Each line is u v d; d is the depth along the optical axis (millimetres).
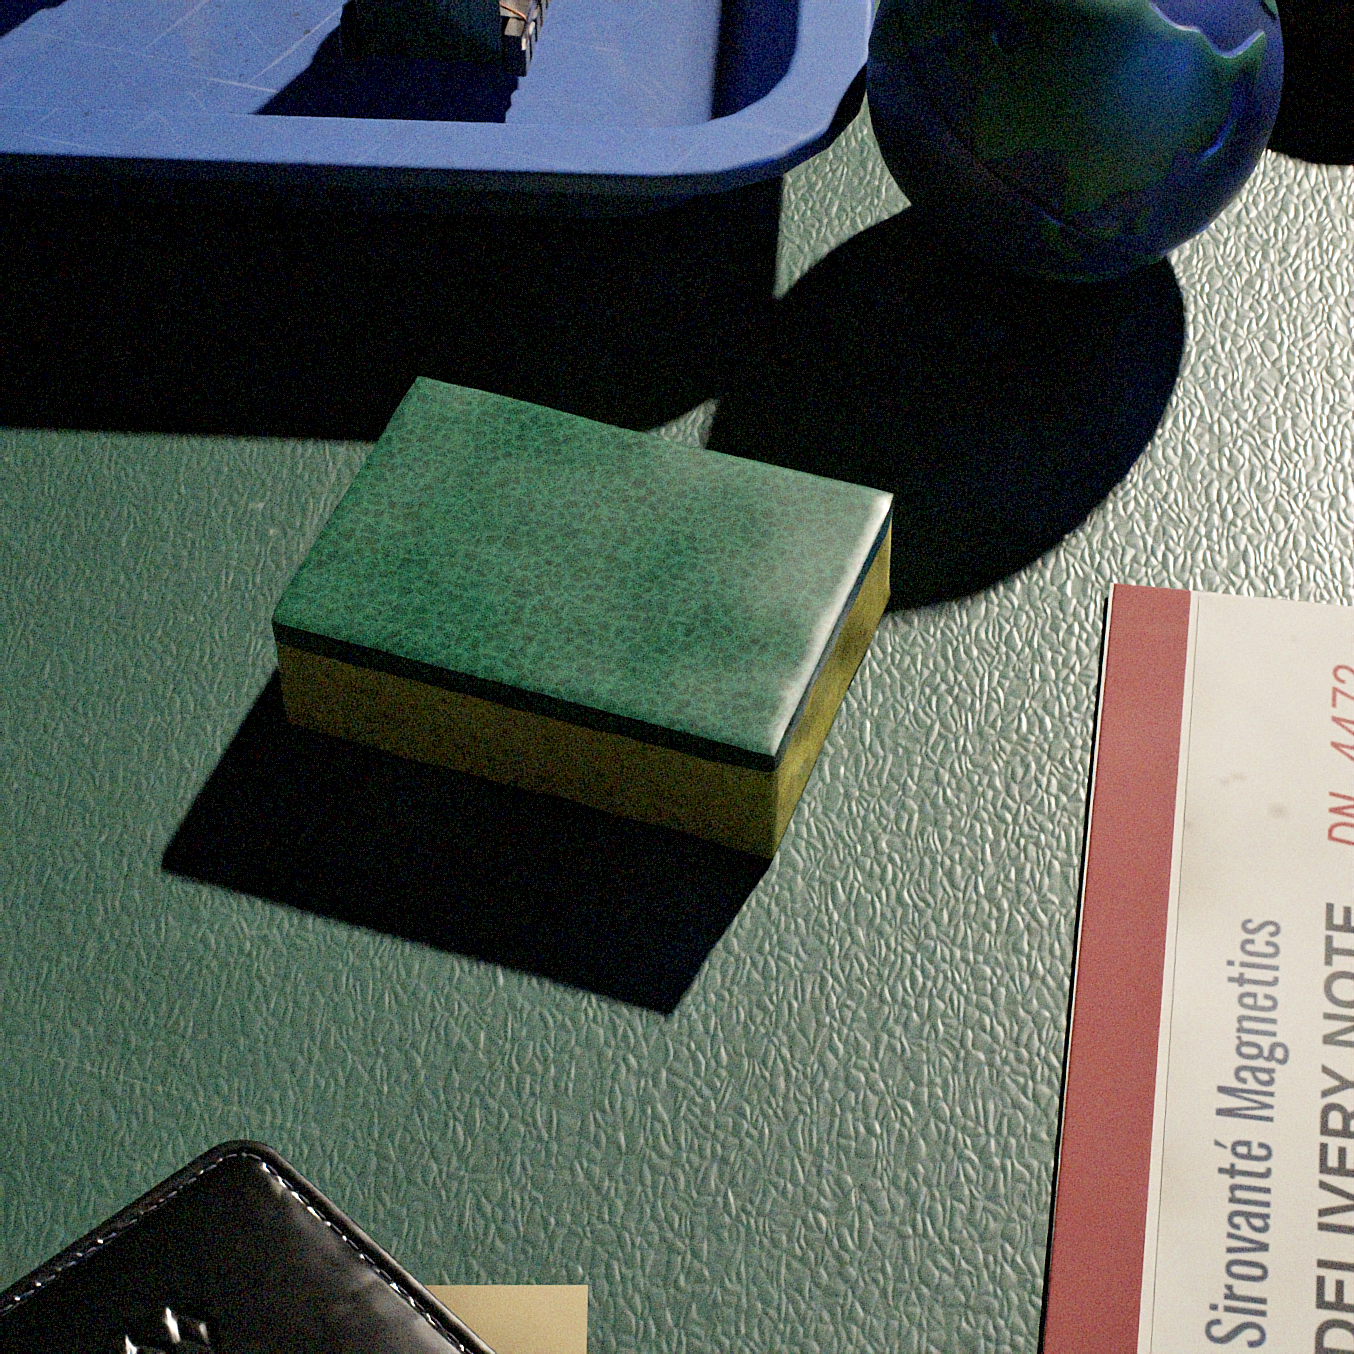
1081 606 556
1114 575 561
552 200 613
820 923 513
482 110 639
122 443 584
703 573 529
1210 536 567
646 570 529
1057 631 552
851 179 628
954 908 515
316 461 581
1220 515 570
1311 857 518
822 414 587
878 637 552
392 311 605
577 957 510
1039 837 524
